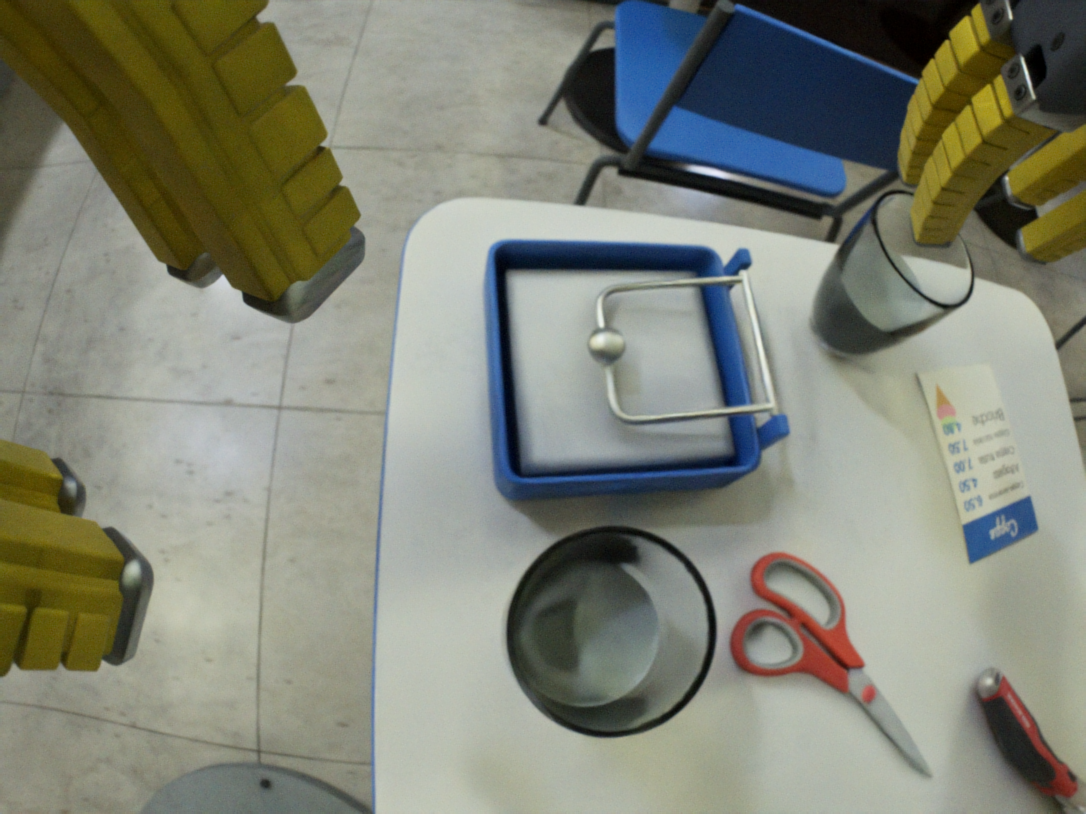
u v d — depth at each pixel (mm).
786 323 436
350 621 1020
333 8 1492
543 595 286
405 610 341
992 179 182
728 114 680
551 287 386
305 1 1495
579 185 1371
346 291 1213
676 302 395
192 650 958
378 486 1102
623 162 871
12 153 1222
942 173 192
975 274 1503
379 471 1110
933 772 341
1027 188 226
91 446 1039
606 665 279
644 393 371
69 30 55
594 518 372
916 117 206
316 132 85
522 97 1442
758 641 360
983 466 423
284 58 76
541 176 1366
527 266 402
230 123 74
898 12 1450
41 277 1129
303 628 1004
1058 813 341
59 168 1224
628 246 388
